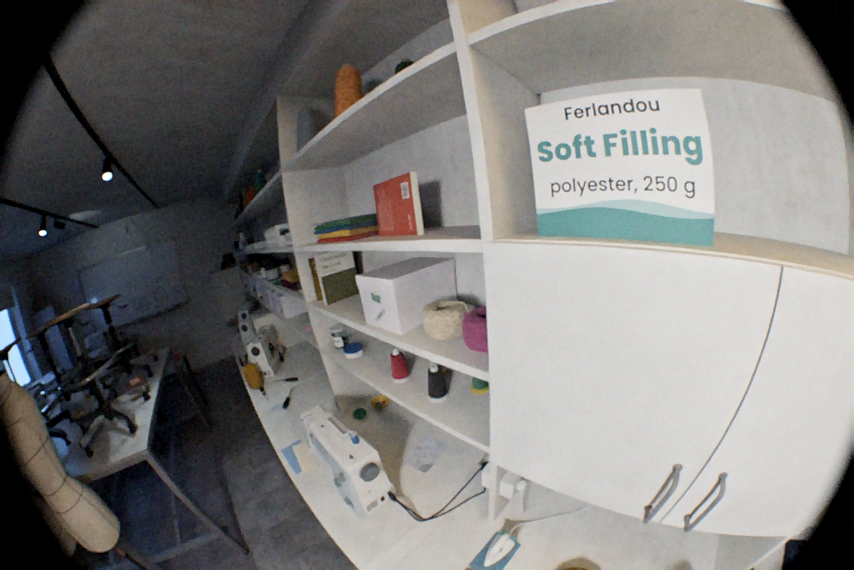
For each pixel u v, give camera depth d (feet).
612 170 0.915
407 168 2.813
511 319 1.286
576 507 2.047
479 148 1.187
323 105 3.262
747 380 0.521
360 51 2.238
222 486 4.340
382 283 2.211
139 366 3.592
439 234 1.889
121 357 3.385
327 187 3.592
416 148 2.637
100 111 1.281
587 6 0.576
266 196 4.522
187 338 9.555
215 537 2.412
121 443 1.765
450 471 2.921
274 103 2.915
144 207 6.823
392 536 2.072
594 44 0.856
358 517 2.307
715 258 0.585
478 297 2.679
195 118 3.325
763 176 0.701
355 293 3.650
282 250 3.852
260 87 3.225
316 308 3.371
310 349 6.721
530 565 1.550
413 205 1.958
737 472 0.506
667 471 0.809
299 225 3.370
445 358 1.830
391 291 2.157
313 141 2.283
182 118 3.064
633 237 0.937
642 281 0.812
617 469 1.022
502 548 1.713
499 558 1.646
